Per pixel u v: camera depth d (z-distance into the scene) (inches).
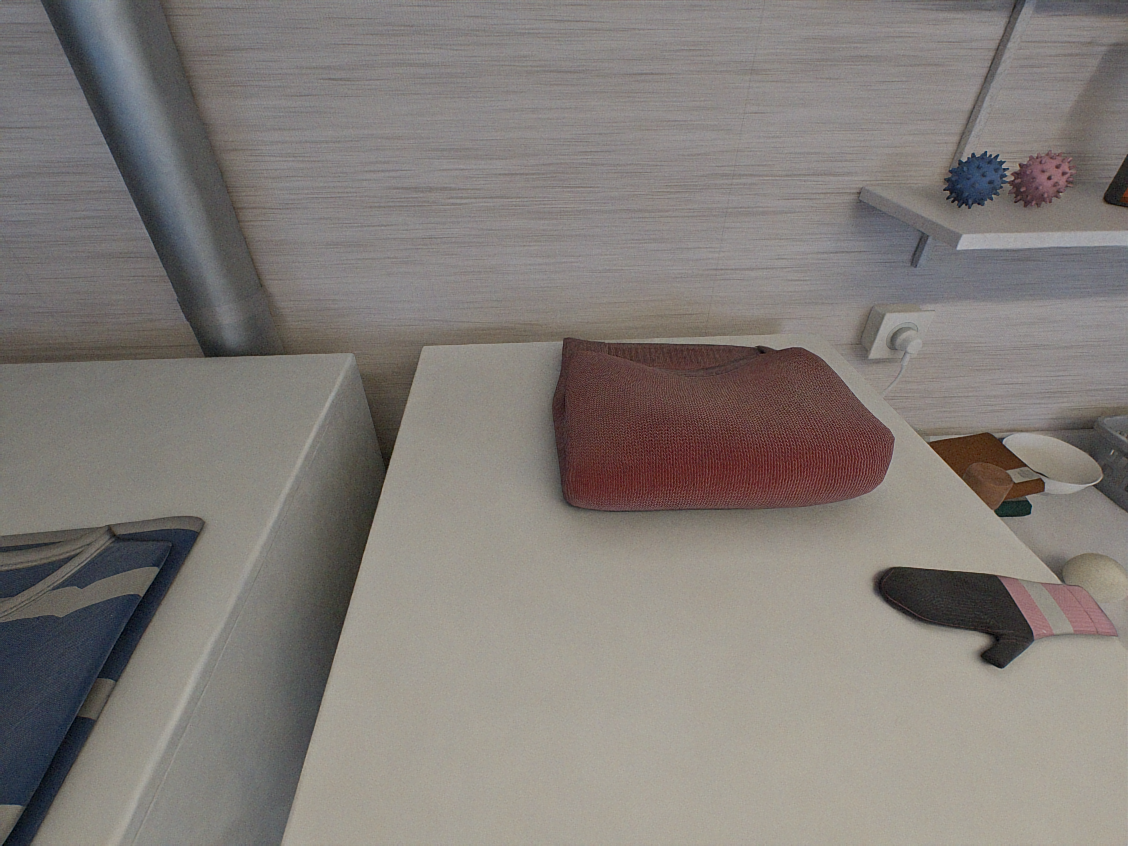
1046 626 16.24
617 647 15.92
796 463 18.59
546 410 25.58
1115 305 36.15
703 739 13.89
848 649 15.88
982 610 16.65
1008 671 15.35
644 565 18.32
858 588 17.59
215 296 26.95
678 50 25.76
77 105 25.38
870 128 28.44
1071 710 14.49
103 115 22.05
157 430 23.00
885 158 29.41
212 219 25.45
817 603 17.13
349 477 26.92
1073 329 37.07
